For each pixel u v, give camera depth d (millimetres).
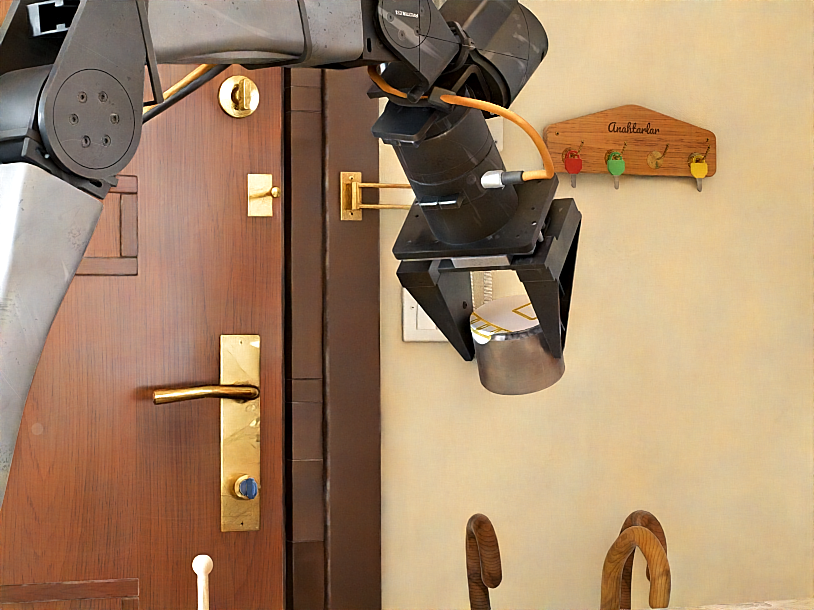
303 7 1222
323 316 2564
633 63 2770
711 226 2815
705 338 2808
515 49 1355
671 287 2788
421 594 2628
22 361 1078
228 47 1187
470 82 1350
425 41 1290
